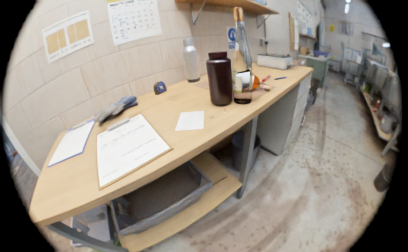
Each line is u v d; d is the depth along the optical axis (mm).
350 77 2594
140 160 295
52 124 451
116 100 687
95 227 570
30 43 219
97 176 248
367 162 695
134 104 611
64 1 260
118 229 409
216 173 896
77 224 462
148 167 280
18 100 248
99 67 559
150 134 387
